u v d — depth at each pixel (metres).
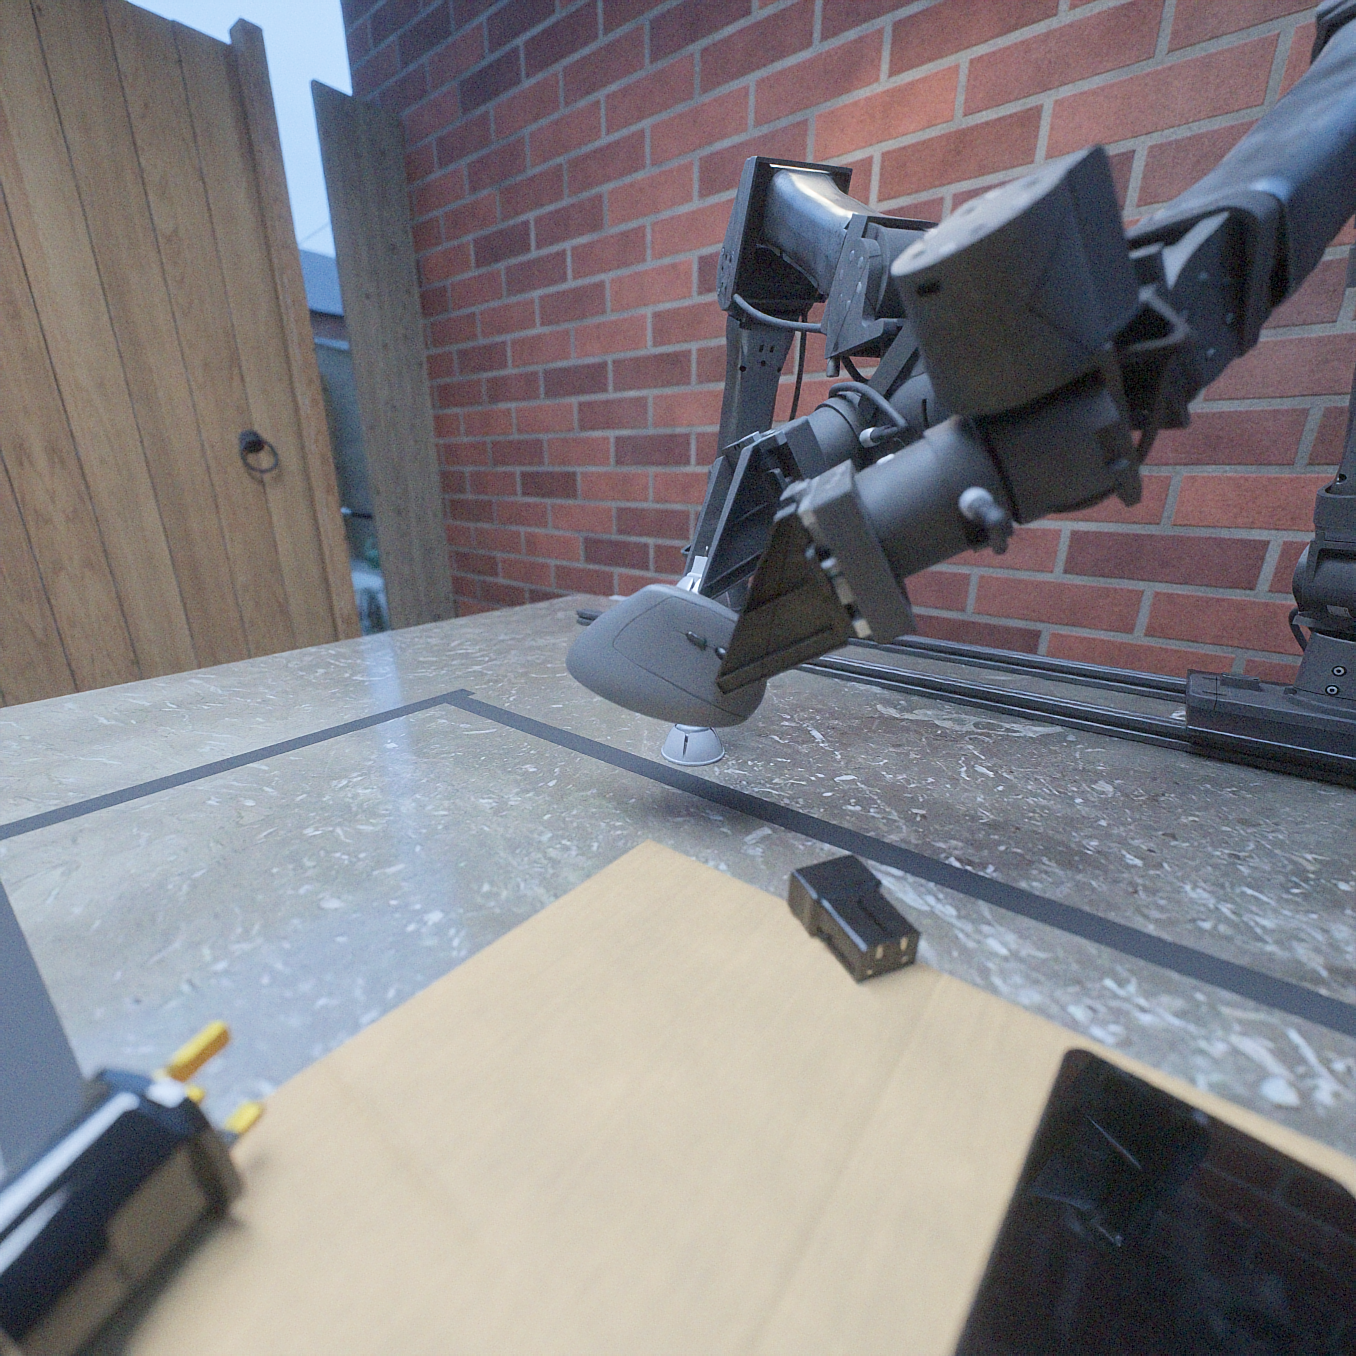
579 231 1.295
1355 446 0.410
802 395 1.088
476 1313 0.159
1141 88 0.741
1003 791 0.430
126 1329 0.156
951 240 0.226
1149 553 0.845
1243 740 0.455
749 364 0.638
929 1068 0.225
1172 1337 0.147
